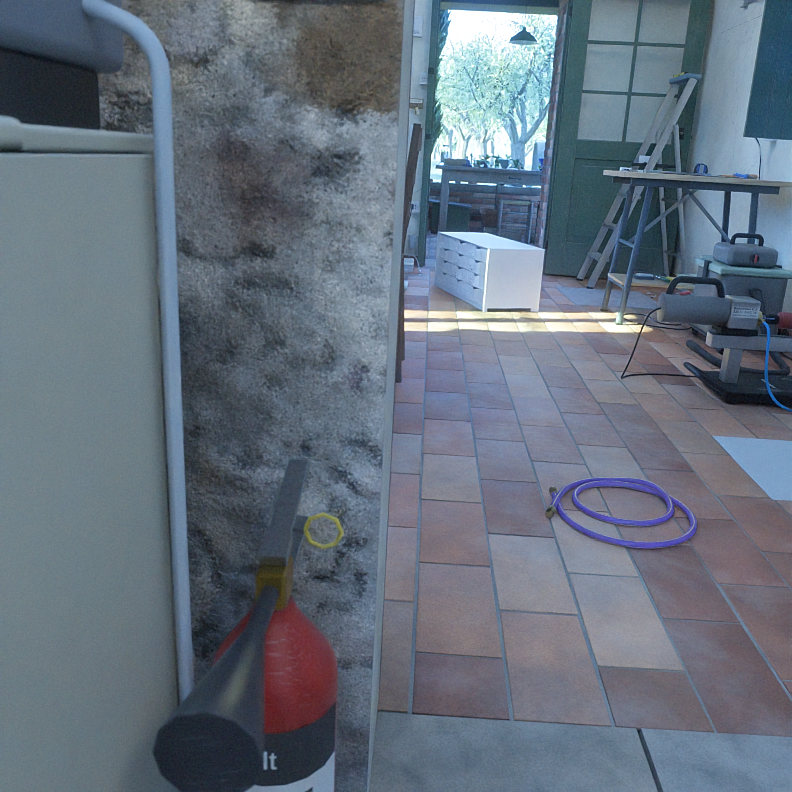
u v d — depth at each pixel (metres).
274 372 0.770
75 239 0.446
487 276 4.170
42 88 0.490
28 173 0.388
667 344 3.695
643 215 3.912
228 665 0.498
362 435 0.783
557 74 5.617
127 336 0.535
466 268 4.468
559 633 1.364
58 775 0.464
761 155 4.135
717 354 3.546
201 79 0.685
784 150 3.989
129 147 0.541
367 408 0.774
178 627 0.665
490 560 1.610
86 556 0.489
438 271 4.942
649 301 4.868
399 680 1.219
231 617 0.862
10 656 0.399
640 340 3.749
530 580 1.534
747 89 4.515
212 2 0.667
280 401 0.777
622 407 2.678
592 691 1.216
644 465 2.161
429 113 5.514
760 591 1.533
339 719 0.889
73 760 0.484
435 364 3.109
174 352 0.590
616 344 3.633
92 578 0.500
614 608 1.450
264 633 0.565
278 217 0.718
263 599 0.597
